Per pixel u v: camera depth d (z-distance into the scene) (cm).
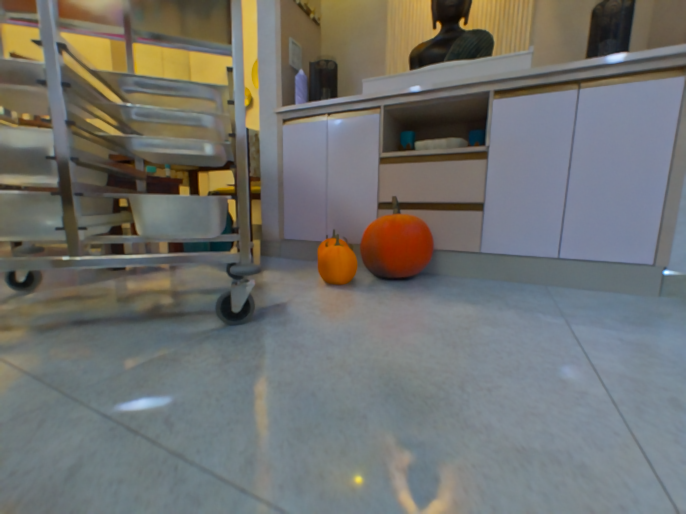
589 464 38.8
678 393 54.2
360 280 134.3
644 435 43.9
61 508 32.2
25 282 109.7
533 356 67.1
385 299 107.1
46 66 62.4
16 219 77.4
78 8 94.6
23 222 78.0
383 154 152.6
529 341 74.7
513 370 61.1
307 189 174.1
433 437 42.9
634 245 115.4
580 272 124.4
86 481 35.4
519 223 130.8
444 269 147.7
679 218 110.5
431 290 119.7
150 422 45.1
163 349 67.8
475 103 141.9
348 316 89.9
